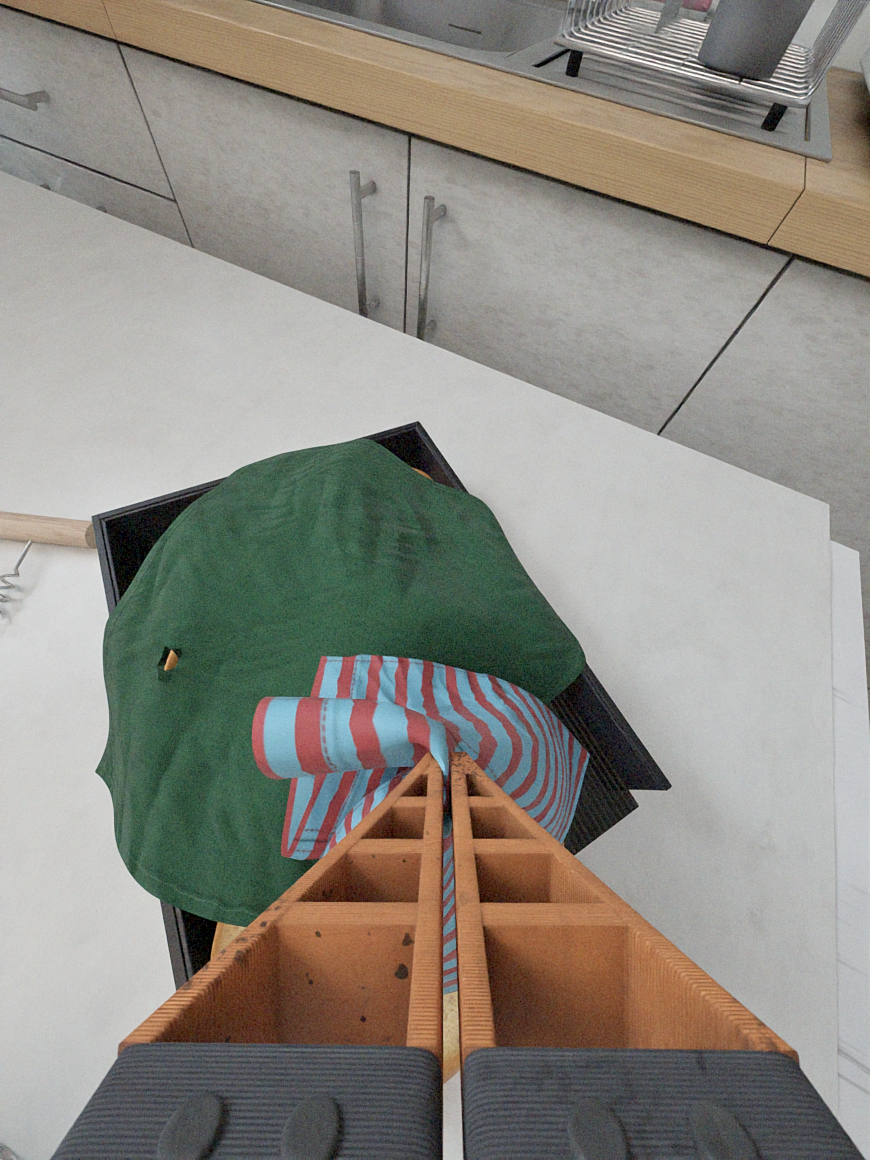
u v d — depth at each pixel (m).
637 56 0.395
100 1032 0.199
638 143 0.335
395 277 0.539
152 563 0.245
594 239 0.414
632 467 0.427
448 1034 0.180
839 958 0.243
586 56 0.469
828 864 0.264
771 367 0.430
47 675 0.274
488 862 0.063
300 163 0.483
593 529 0.381
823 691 0.323
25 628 0.288
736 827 0.270
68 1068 0.192
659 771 0.227
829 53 0.379
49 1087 0.189
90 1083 0.191
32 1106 0.186
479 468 0.405
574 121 0.342
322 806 0.190
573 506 0.392
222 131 0.495
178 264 0.530
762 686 0.320
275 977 0.050
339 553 0.232
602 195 0.388
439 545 0.269
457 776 0.088
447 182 0.433
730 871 0.257
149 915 0.221
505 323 0.521
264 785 0.192
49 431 0.376
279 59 0.399
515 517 0.379
